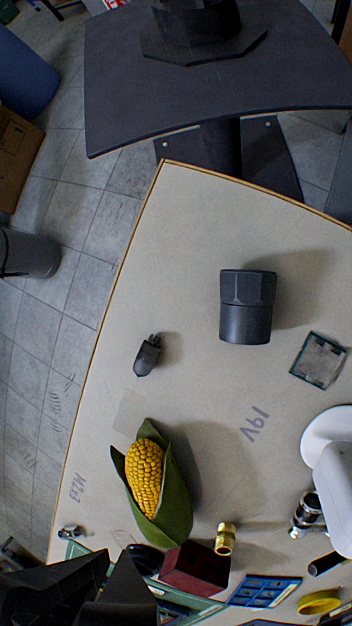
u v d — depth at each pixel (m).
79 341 1.140
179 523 0.197
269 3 0.195
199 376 0.226
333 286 0.188
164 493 0.194
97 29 0.277
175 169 0.209
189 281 0.218
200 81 0.257
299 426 0.207
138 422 0.247
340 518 0.105
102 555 0.085
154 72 0.270
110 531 0.285
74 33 0.960
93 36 0.281
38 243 0.976
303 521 0.188
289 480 0.214
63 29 0.974
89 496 0.283
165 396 0.236
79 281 1.105
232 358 0.217
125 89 0.284
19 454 1.392
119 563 0.075
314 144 0.785
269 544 0.228
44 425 1.277
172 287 0.223
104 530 0.288
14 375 1.293
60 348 1.175
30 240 0.932
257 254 0.202
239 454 0.225
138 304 0.232
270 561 0.230
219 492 0.235
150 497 0.192
